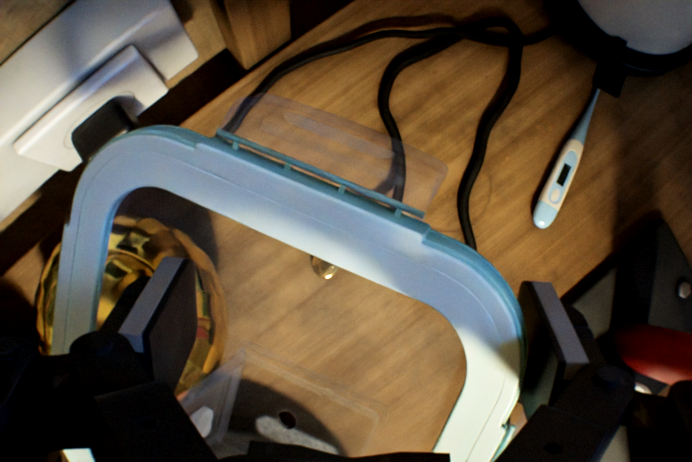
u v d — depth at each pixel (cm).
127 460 8.0
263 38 45.9
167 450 8.3
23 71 30.0
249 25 41.5
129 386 10.3
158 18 31.3
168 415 9.0
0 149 30.3
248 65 49.4
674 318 50.5
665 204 51.9
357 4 50.5
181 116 63.1
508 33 51.3
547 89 51.4
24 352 10.8
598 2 46.1
